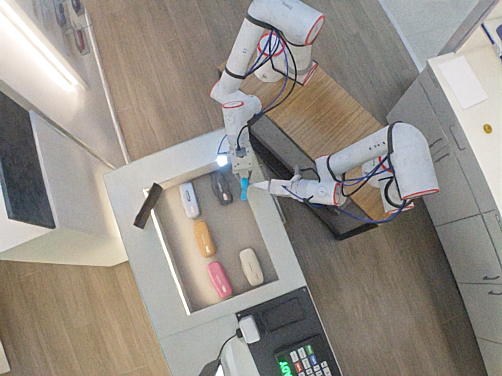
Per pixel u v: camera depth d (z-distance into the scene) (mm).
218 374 1397
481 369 2459
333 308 2557
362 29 2916
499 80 1877
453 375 2458
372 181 1726
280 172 2568
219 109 2804
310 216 2666
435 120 2074
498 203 1762
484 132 1825
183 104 2814
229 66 1444
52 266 2617
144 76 2858
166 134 2775
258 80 1854
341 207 2421
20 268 2614
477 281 2195
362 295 2570
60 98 1725
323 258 2616
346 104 1830
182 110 2806
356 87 2828
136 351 2515
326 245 2631
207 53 2885
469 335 2505
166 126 2786
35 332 2534
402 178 1161
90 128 2073
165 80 2850
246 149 1498
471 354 2481
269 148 2542
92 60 2659
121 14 2963
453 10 2958
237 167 1525
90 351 2513
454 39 2204
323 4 2958
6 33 1286
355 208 2521
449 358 2481
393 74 2846
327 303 2563
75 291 2586
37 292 2584
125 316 2557
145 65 2875
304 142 1798
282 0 1229
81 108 2022
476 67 1890
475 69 1888
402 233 2639
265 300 1674
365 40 2898
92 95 2350
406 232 2640
